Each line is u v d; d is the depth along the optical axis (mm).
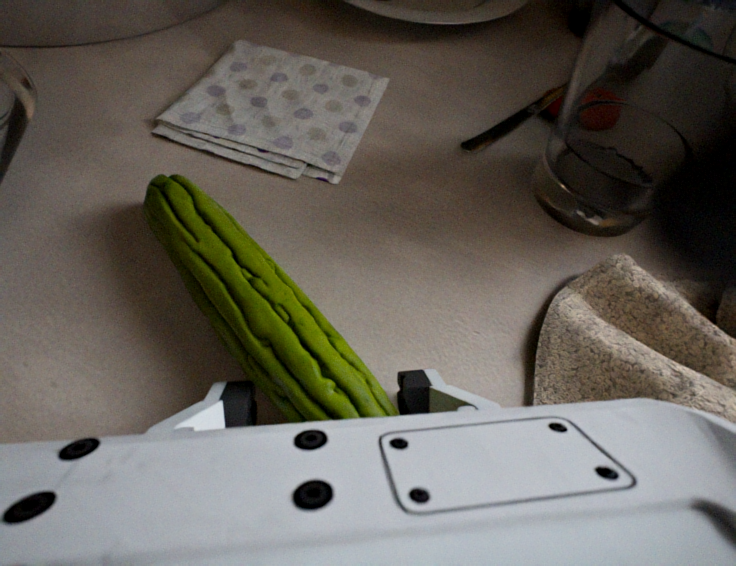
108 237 203
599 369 163
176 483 84
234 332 148
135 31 297
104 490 82
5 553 68
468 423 103
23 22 269
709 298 203
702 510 78
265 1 344
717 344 160
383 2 347
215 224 168
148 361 170
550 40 342
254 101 262
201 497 80
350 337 182
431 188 237
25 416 155
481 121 275
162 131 244
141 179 225
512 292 201
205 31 312
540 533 73
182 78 278
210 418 131
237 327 145
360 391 137
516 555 69
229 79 273
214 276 154
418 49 319
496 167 251
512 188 242
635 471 85
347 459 91
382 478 84
